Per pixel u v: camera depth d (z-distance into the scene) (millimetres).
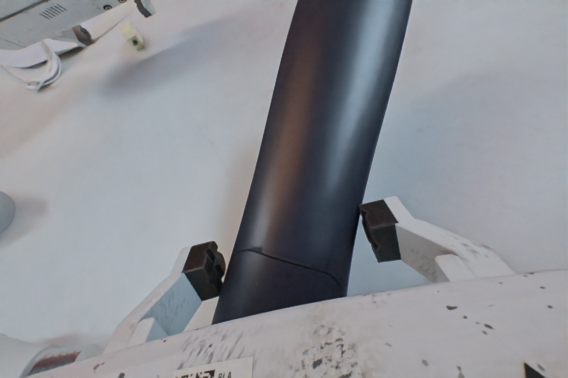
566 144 160
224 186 224
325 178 116
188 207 225
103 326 194
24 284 238
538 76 186
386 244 105
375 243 108
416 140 188
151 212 235
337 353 63
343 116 122
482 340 59
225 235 199
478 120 182
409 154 185
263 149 129
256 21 346
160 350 78
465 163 170
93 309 204
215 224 207
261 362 66
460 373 55
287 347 67
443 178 170
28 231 272
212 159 246
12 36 321
